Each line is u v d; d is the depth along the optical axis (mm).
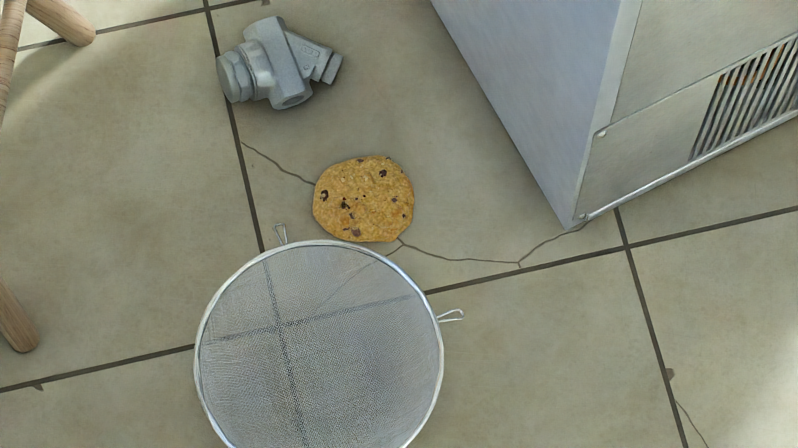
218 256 1799
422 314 1720
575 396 1756
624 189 1760
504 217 1813
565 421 1748
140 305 1783
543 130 1695
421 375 1724
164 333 1774
